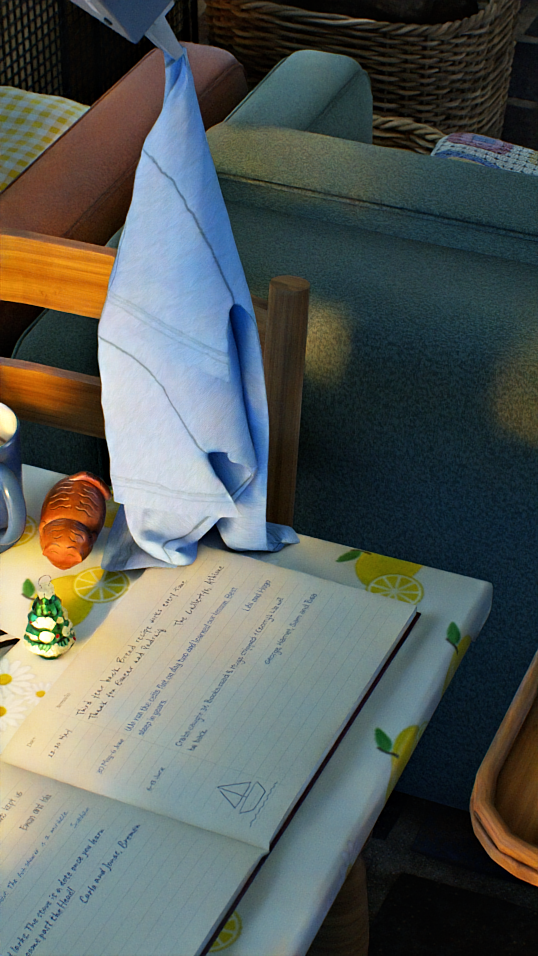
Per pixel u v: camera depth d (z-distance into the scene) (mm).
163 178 1445
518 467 1988
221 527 1631
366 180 2063
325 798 1427
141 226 1472
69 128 2562
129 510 1609
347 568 1620
